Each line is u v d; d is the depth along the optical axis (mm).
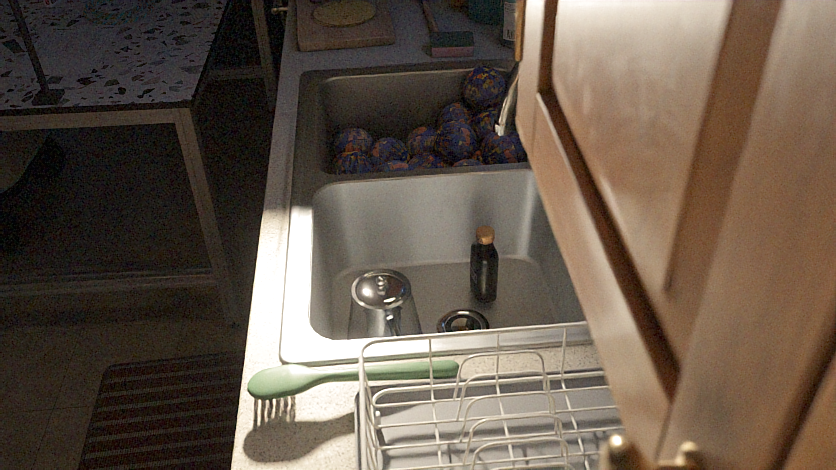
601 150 367
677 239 284
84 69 1981
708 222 264
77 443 2023
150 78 1934
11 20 2240
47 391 2163
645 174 310
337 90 1648
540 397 954
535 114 507
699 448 272
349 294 1383
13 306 2437
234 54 3538
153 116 1879
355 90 1653
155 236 2696
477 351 1020
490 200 1377
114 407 2101
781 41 199
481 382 939
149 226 2742
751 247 223
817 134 186
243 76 3213
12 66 2006
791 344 205
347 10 1840
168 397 2123
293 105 1548
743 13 225
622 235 366
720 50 238
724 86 240
